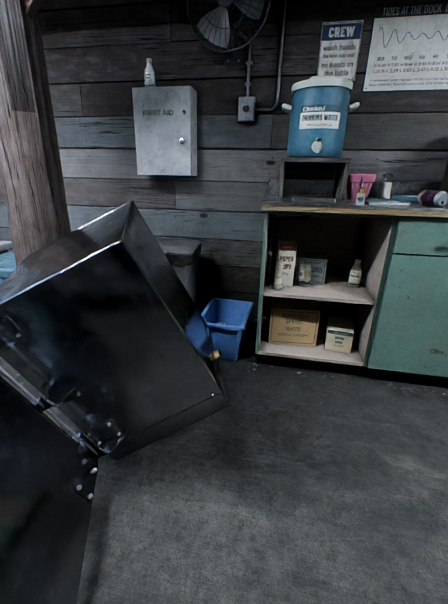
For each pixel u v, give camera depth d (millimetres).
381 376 1753
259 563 917
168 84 1913
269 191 2001
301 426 1413
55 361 976
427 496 1117
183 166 1914
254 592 853
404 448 1310
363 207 1395
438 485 1157
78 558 823
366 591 860
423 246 1424
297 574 893
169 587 860
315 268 1801
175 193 2131
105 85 1981
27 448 835
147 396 1103
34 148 1274
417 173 1829
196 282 2106
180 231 2215
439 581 884
